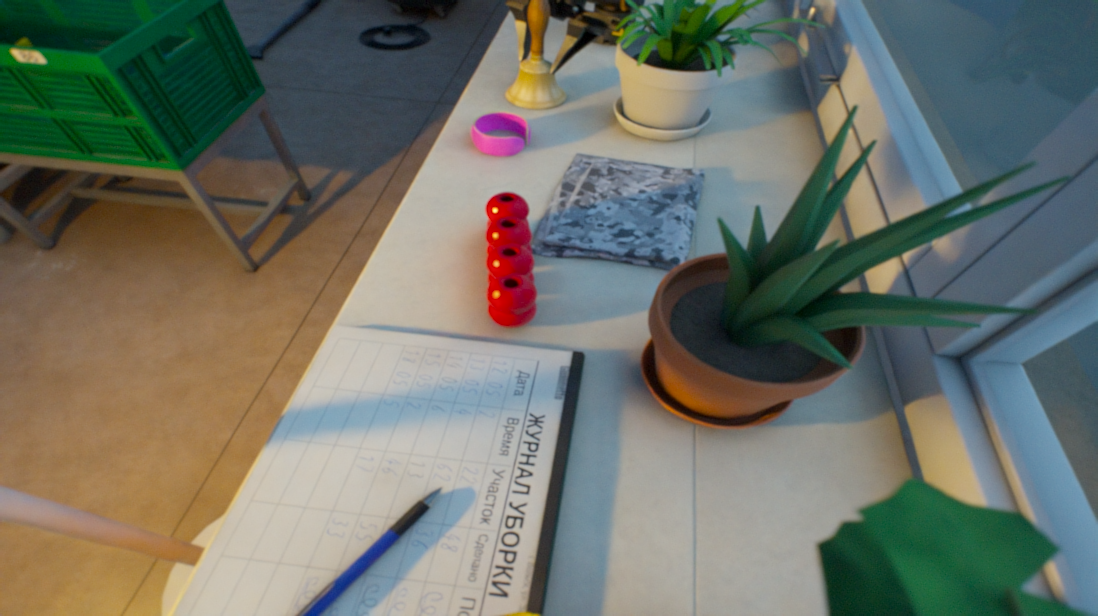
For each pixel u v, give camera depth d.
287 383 1.299
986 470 0.381
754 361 0.386
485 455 0.416
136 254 1.550
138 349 1.342
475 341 0.486
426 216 0.606
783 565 0.383
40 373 1.285
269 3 2.708
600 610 0.358
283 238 1.621
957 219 0.285
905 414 0.512
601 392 0.468
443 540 0.374
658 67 0.684
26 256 1.525
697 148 0.723
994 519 0.161
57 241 1.569
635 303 0.537
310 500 0.388
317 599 0.338
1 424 1.197
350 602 0.347
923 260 0.484
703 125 0.721
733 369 0.379
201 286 1.484
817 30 0.833
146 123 1.081
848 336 0.392
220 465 1.161
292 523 0.377
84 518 0.524
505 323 0.487
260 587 0.350
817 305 0.335
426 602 0.349
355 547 0.369
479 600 0.351
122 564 1.027
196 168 1.238
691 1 0.665
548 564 0.374
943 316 0.442
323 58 2.363
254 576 0.354
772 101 0.815
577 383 0.461
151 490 1.119
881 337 0.573
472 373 0.464
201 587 0.348
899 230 0.260
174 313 1.419
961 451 0.393
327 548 0.367
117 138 1.137
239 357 1.341
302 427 0.424
